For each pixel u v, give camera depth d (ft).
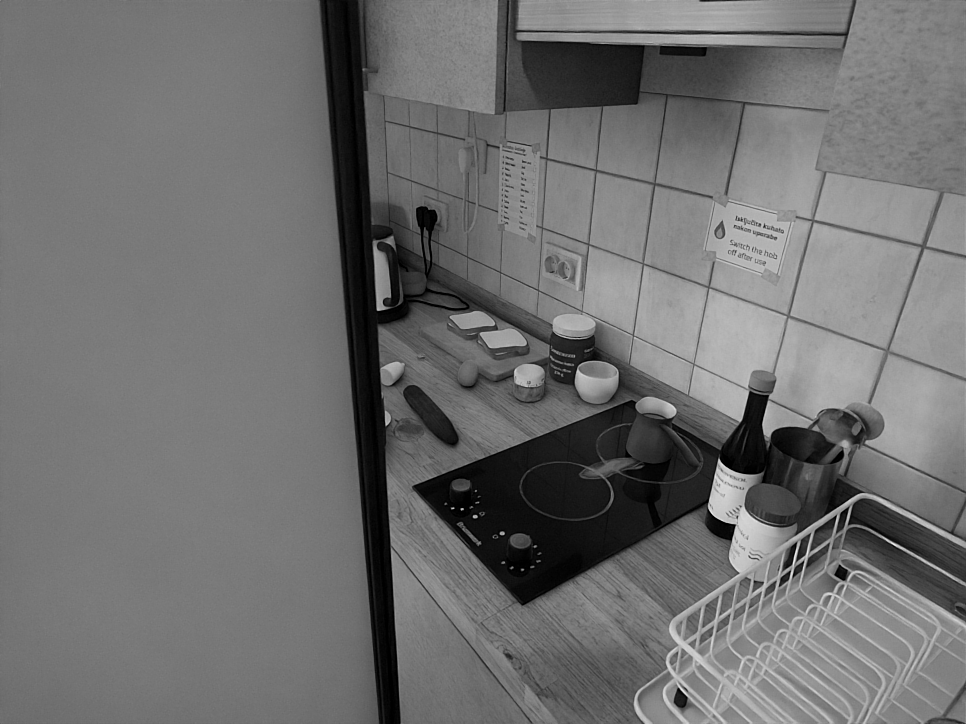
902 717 2.287
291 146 1.459
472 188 5.436
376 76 4.190
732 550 2.923
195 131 1.339
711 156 3.488
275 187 1.474
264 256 1.523
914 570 2.940
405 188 6.400
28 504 1.446
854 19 1.826
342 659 2.228
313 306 1.644
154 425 1.535
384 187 6.691
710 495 3.115
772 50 3.076
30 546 1.484
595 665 2.466
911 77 1.747
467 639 3.077
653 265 4.011
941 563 2.964
